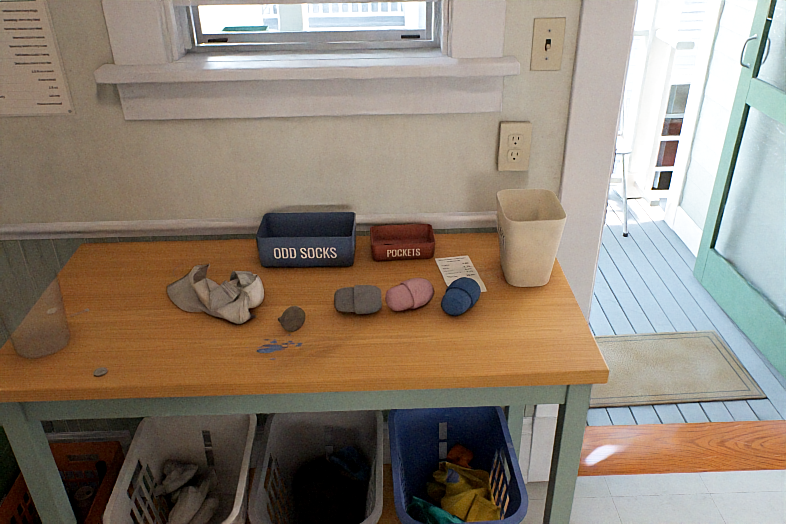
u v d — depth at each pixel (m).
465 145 1.633
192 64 1.494
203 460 1.935
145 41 1.473
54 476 1.396
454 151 1.640
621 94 1.565
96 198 1.671
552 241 1.424
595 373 1.248
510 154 1.619
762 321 2.692
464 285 1.398
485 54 1.509
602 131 1.607
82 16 1.461
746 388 2.540
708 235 3.061
